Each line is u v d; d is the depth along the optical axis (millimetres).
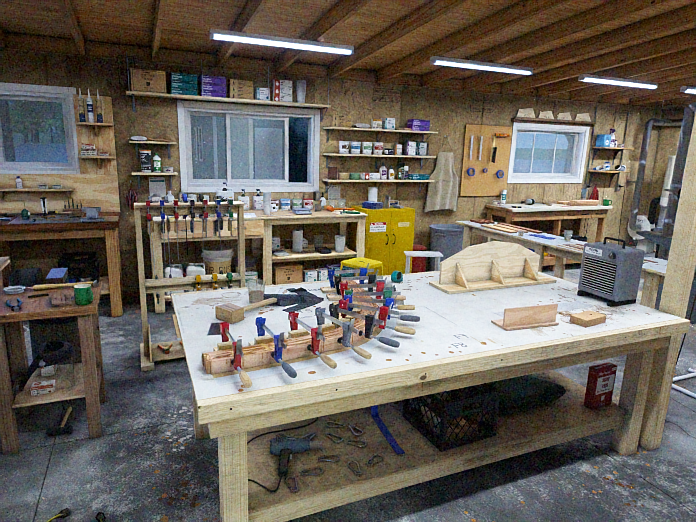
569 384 2895
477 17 3878
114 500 2211
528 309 2270
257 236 4857
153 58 4569
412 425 2408
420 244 6380
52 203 4605
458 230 5901
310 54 4952
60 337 2967
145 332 3569
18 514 2115
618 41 4165
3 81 4270
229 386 1640
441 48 4459
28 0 3520
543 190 7022
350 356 1905
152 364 3480
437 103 6024
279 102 5006
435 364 1859
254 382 1673
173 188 5016
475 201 6583
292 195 5539
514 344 2078
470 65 4635
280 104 5137
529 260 3114
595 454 2663
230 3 3570
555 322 2331
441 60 4495
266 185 5395
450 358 1917
